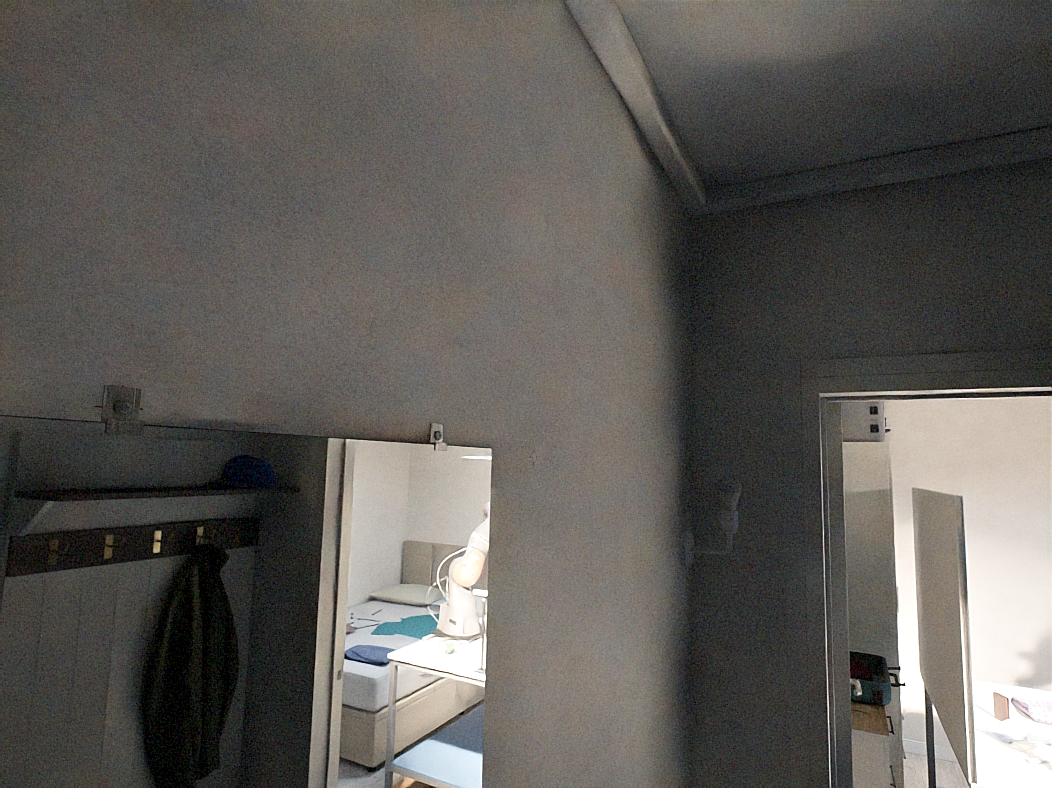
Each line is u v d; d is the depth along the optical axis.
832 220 1.527
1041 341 1.307
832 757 1.464
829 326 1.505
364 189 0.522
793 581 1.472
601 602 0.999
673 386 1.471
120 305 0.342
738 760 1.498
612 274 1.094
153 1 0.364
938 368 1.379
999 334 1.343
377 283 0.534
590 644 0.951
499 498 0.712
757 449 1.553
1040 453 3.899
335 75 0.495
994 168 1.379
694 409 1.638
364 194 0.522
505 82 0.754
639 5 0.992
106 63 0.339
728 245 1.642
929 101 1.229
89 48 0.331
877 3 0.975
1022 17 0.997
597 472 0.999
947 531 2.363
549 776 0.809
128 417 0.342
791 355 1.539
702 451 1.617
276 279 0.438
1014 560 3.903
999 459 3.994
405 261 0.569
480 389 0.682
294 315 0.451
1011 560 3.911
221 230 0.400
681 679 1.460
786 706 1.462
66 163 0.320
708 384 1.628
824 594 1.439
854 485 3.456
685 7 0.994
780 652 1.480
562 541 0.868
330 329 0.483
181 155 0.376
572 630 0.891
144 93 0.357
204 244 0.389
